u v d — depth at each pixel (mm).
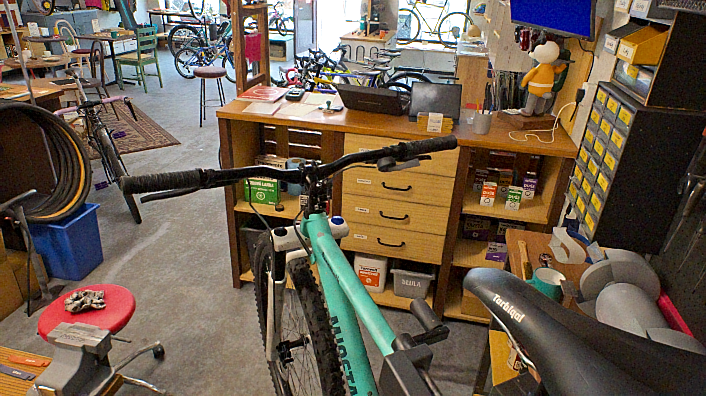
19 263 2490
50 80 4240
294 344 1293
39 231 2531
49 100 2921
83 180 2783
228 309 2527
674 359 330
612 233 1132
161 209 3509
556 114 2351
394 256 2357
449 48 8803
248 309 2535
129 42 9146
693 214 1007
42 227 2491
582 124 1944
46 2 7453
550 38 2450
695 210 1002
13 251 2587
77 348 1104
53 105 2956
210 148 4714
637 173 1055
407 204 2199
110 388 1146
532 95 2111
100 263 2853
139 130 5095
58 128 2717
